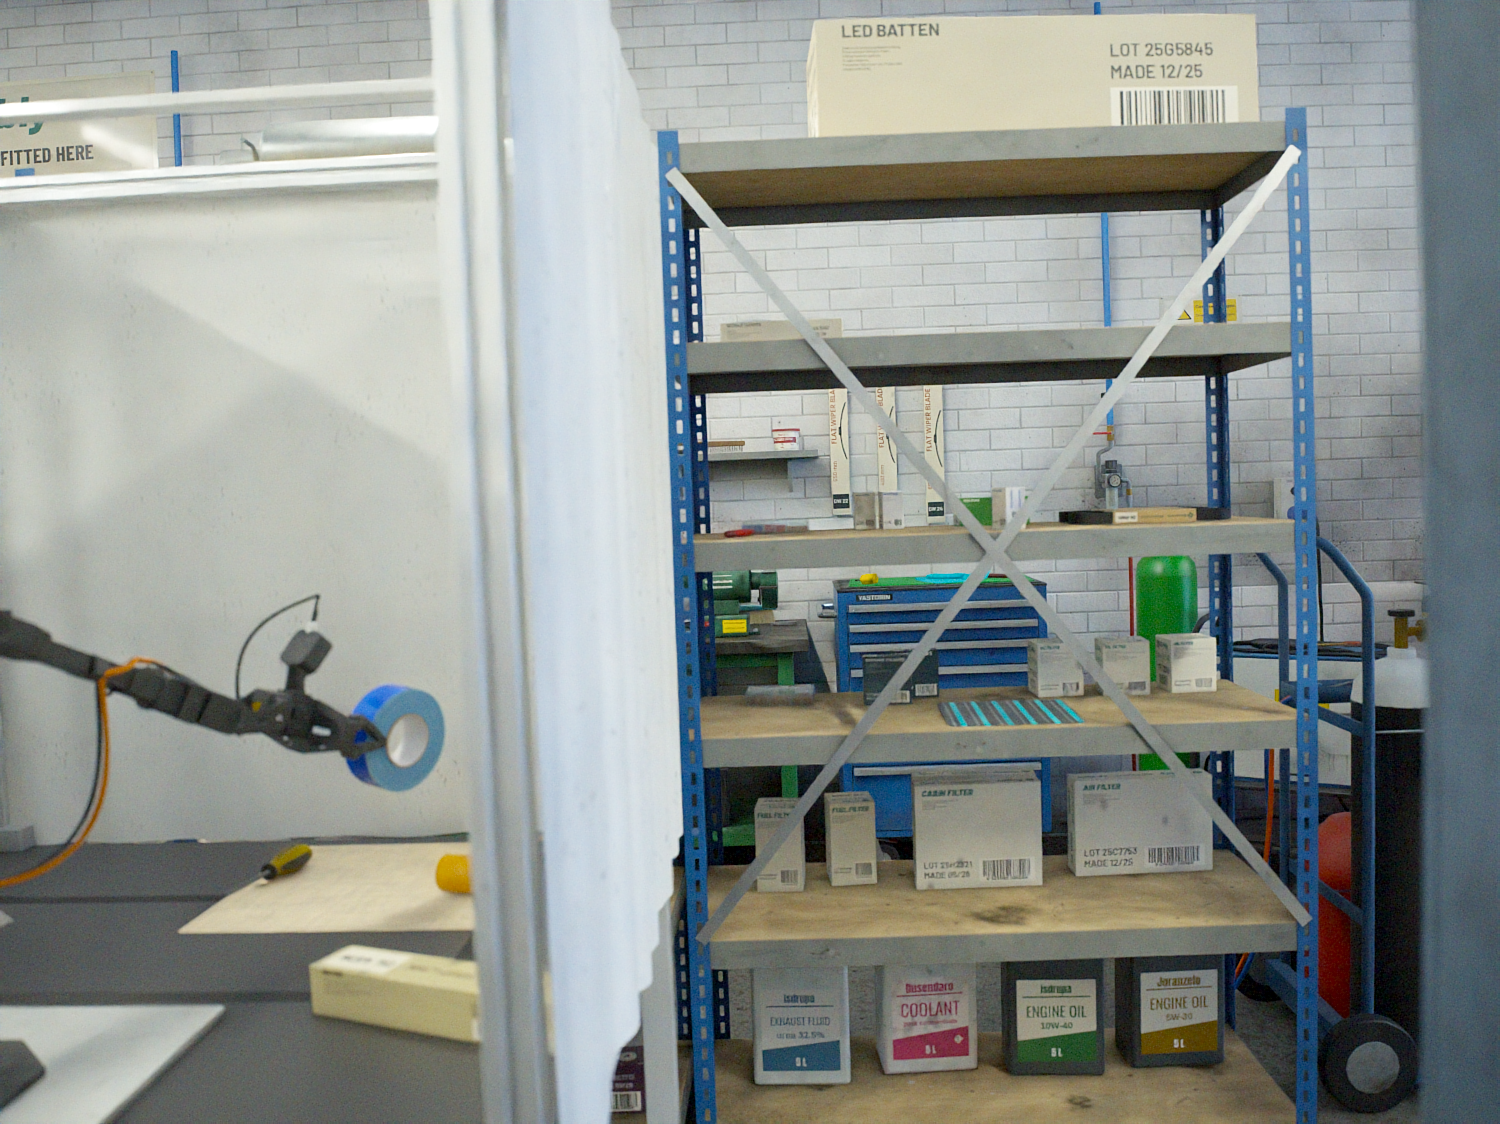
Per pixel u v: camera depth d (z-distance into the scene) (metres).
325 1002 1.265
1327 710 2.682
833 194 2.442
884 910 2.273
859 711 2.334
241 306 1.932
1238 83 2.187
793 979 2.375
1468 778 0.580
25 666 1.950
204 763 1.963
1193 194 2.494
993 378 2.525
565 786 0.938
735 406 4.470
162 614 1.957
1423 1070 0.628
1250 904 2.218
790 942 2.146
